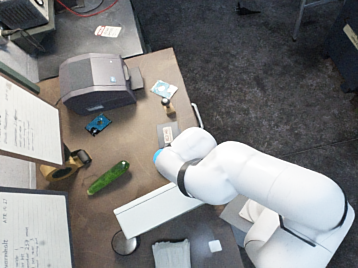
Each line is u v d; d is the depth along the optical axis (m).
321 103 1.833
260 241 0.474
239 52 2.098
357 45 1.532
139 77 0.981
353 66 1.639
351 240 1.482
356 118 1.756
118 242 0.781
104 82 0.875
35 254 0.476
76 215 0.871
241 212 0.779
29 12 0.992
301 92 1.888
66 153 0.805
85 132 0.991
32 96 0.633
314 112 1.815
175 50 2.195
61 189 0.915
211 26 2.244
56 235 0.554
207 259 0.765
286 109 1.853
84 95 0.860
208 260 0.764
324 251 0.314
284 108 1.858
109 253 0.810
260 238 0.496
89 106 0.944
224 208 0.816
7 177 0.828
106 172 0.863
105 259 0.804
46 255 0.504
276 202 0.299
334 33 1.718
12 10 0.966
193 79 2.057
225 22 2.240
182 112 0.967
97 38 1.227
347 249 1.467
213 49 2.145
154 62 1.075
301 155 1.712
